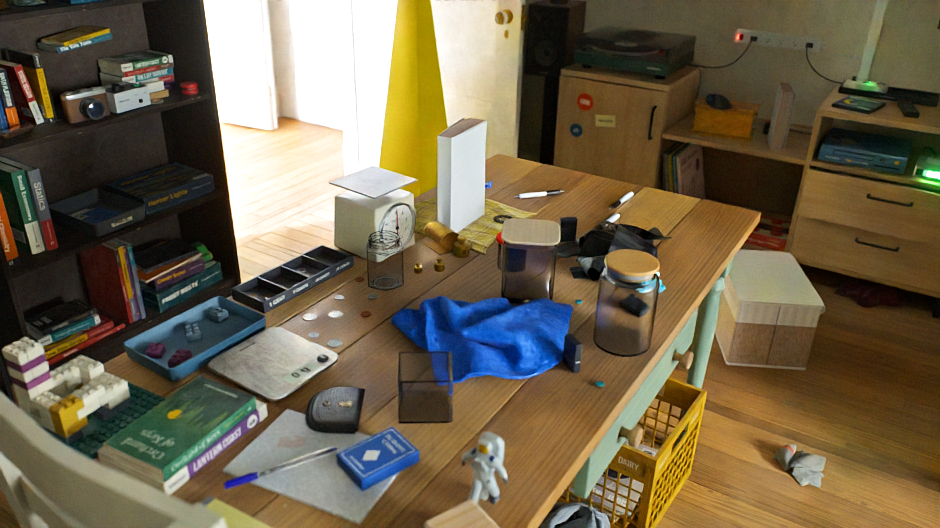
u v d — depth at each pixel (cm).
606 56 319.2
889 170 276.1
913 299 299.6
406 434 110.2
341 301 143.6
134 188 254.4
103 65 245.7
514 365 124.6
